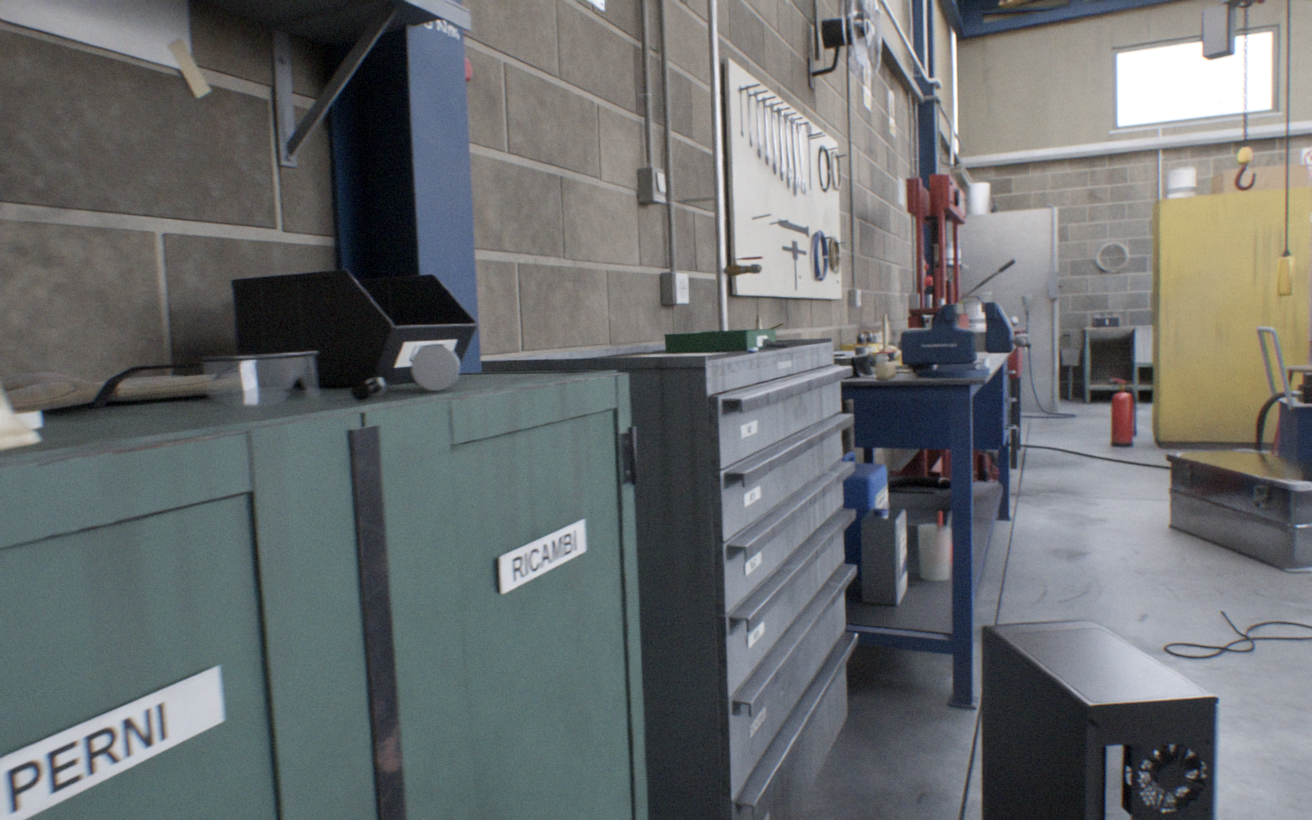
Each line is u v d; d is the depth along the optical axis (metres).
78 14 0.968
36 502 0.430
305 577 0.589
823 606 1.907
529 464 0.854
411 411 0.689
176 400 0.852
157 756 0.494
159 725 0.488
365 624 0.636
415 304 1.075
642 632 1.493
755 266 2.505
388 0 1.130
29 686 0.431
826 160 4.121
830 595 1.981
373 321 0.917
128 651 0.479
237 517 0.545
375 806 0.647
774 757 1.613
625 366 1.461
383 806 0.650
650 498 1.465
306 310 0.955
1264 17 8.967
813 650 1.959
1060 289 9.990
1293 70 8.904
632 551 1.050
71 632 0.450
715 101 2.511
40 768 0.429
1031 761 1.423
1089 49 9.670
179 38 1.083
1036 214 8.738
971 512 2.270
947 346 2.329
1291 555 3.306
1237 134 9.119
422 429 0.701
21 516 0.423
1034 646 1.473
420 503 0.698
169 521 0.502
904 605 2.604
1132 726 1.251
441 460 0.723
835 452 2.157
